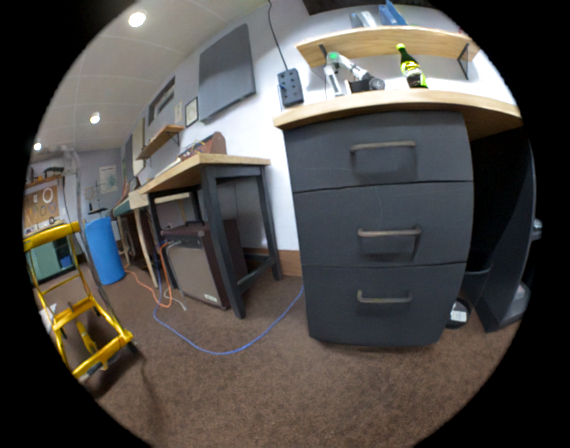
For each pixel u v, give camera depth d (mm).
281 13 694
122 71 847
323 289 437
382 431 149
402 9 327
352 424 208
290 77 801
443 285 281
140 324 661
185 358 497
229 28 899
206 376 423
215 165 682
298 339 602
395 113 267
